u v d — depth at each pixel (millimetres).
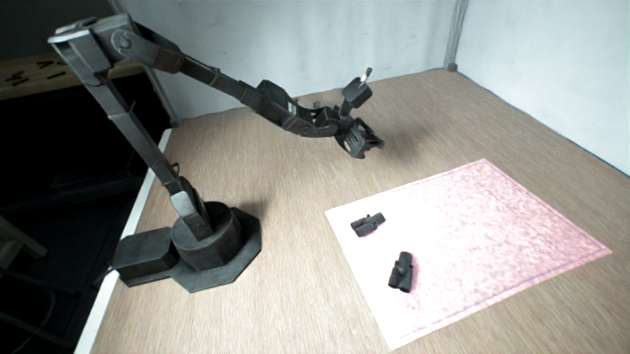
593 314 437
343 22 986
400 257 520
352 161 784
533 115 841
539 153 722
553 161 695
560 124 764
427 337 439
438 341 434
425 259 534
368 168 754
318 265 555
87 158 2053
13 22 1579
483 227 572
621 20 585
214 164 848
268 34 966
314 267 552
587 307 445
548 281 482
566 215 575
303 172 772
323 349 443
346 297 501
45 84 1268
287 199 701
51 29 1635
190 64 378
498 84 947
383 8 984
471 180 673
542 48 767
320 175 755
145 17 862
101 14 1640
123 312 528
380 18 1004
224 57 985
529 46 800
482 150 756
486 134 806
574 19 676
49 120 1953
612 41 609
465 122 862
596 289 464
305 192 713
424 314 461
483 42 969
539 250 521
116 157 2105
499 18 880
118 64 1344
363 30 1020
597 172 652
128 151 2102
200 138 971
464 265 516
